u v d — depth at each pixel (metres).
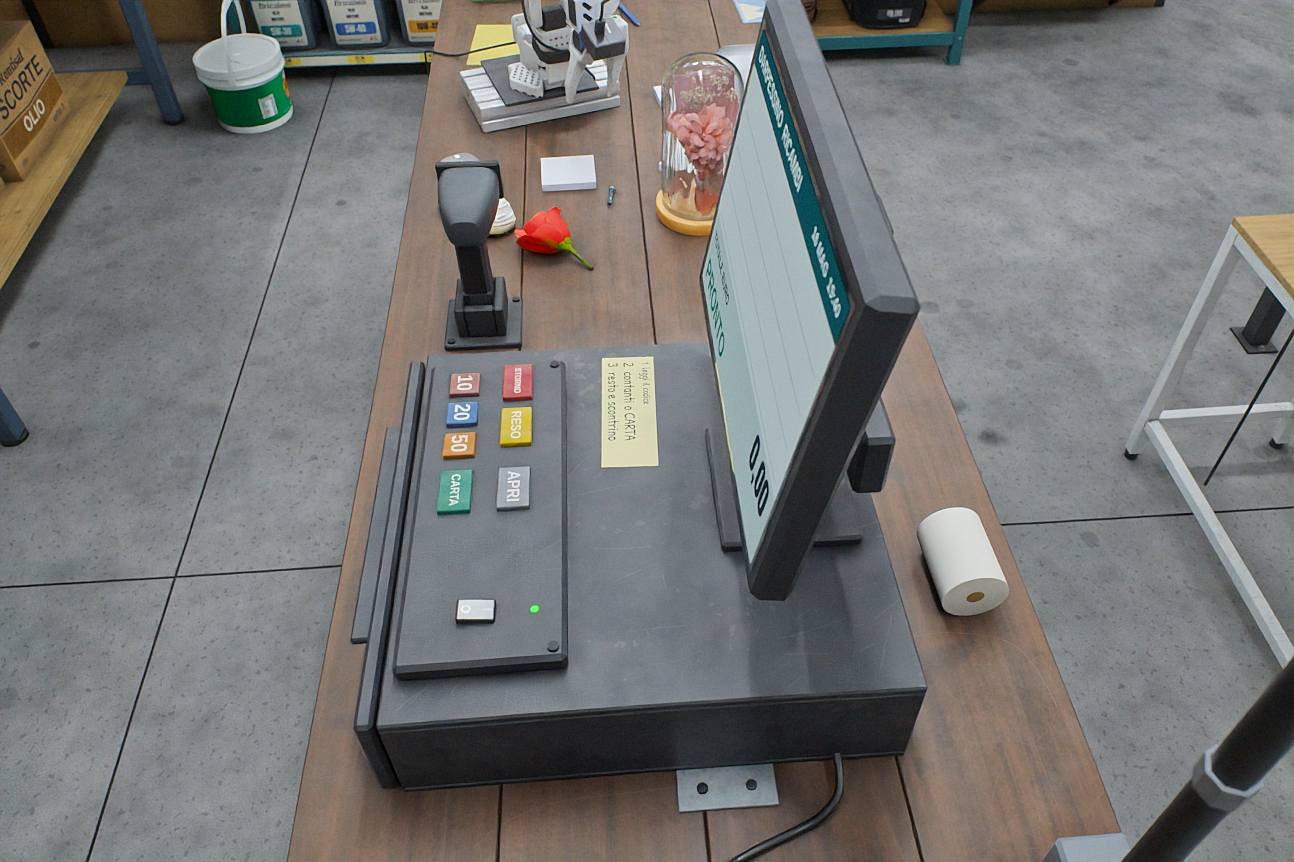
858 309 0.521
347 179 3.178
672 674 0.763
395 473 0.912
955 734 0.848
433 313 1.235
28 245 2.942
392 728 0.738
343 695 0.875
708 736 0.786
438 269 1.296
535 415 0.931
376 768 0.785
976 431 2.406
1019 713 0.861
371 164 3.238
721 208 0.859
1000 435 2.396
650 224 1.365
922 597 0.942
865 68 3.673
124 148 3.311
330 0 3.397
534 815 0.801
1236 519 2.217
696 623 0.794
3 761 1.840
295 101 3.520
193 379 2.543
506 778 0.810
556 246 1.294
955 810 0.803
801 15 0.736
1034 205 3.060
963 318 2.696
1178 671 1.958
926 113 3.447
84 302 2.758
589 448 0.926
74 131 3.000
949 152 3.273
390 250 2.919
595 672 0.764
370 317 2.710
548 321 1.224
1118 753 1.842
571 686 0.756
